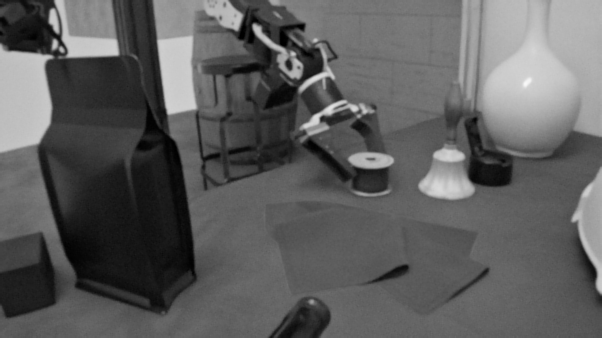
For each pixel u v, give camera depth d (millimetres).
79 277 457
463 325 385
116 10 795
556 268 454
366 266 468
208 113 2768
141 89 362
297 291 443
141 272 405
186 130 3693
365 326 392
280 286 454
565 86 692
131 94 368
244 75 2051
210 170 2799
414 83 2141
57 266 499
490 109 759
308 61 672
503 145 777
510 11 946
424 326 387
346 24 2387
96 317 413
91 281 448
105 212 391
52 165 401
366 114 701
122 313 419
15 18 577
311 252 511
